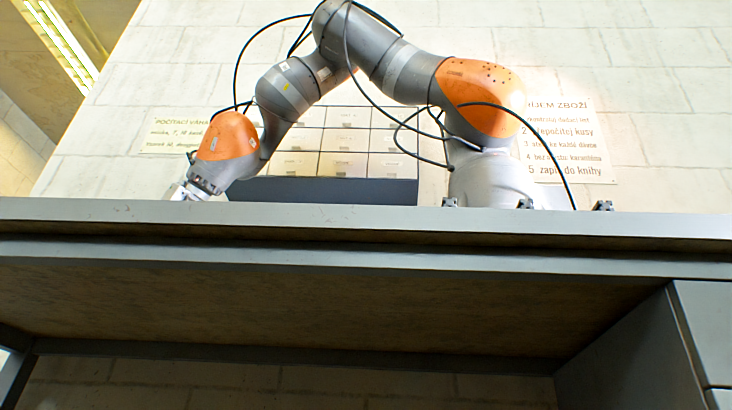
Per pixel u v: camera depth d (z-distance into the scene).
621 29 1.900
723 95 1.668
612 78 1.737
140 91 1.779
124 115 1.708
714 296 0.592
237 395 1.140
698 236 0.599
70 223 0.650
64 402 1.145
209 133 1.076
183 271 0.774
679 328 0.590
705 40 1.843
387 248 0.646
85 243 0.666
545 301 0.804
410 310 0.875
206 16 2.044
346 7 1.043
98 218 0.644
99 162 1.582
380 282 0.770
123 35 1.984
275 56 1.872
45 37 3.003
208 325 1.020
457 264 0.628
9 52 3.401
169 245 0.659
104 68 1.864
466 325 0.931
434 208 0.636
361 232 0.630
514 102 0.914
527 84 1.733
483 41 1.884
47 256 0.656
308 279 0.775
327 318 0.938
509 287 0.761
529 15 1.974
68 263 0.670
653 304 0.647
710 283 0.602
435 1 2.053
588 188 1.456
